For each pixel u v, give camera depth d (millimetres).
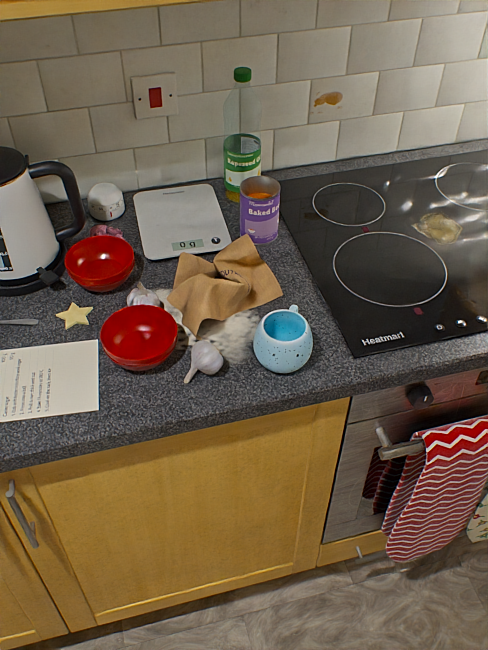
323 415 1117
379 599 1698
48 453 957
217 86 1276
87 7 824
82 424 978
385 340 1089
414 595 1705
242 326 1119
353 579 1734
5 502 1053
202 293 1059
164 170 1379
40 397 1011
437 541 1458
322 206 1349
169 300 1138
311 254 1242
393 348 1077
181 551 1355
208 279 1079
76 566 1281
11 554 1174
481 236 1282
